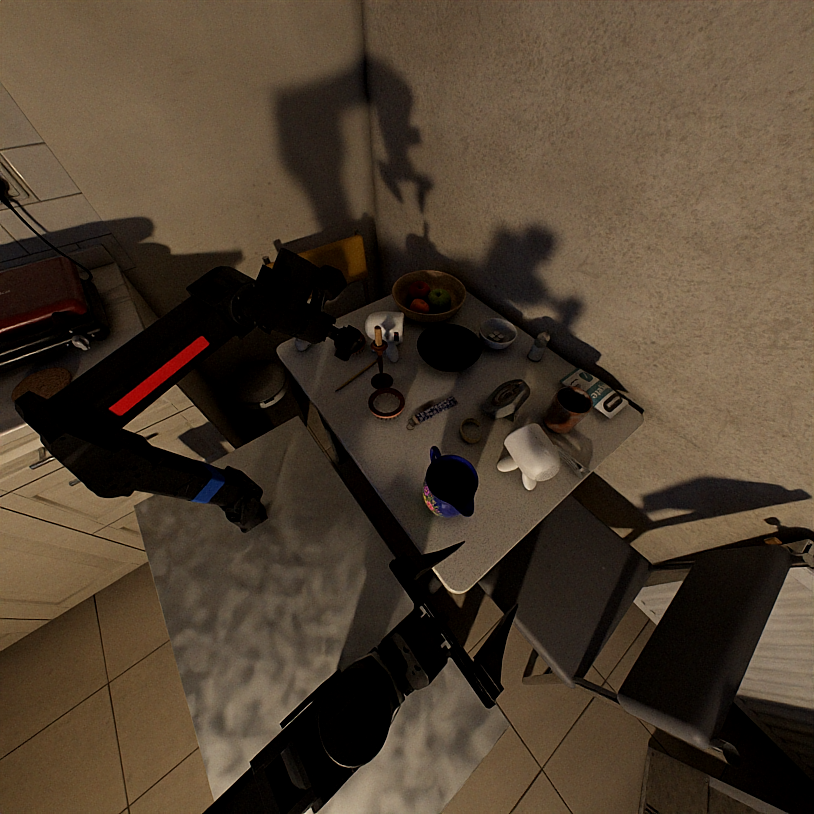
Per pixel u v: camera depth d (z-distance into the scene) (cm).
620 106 57.1
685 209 56.9
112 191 84.4
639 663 57.7
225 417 124.8
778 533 70.7
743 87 45.7
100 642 112.2
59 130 73.0
